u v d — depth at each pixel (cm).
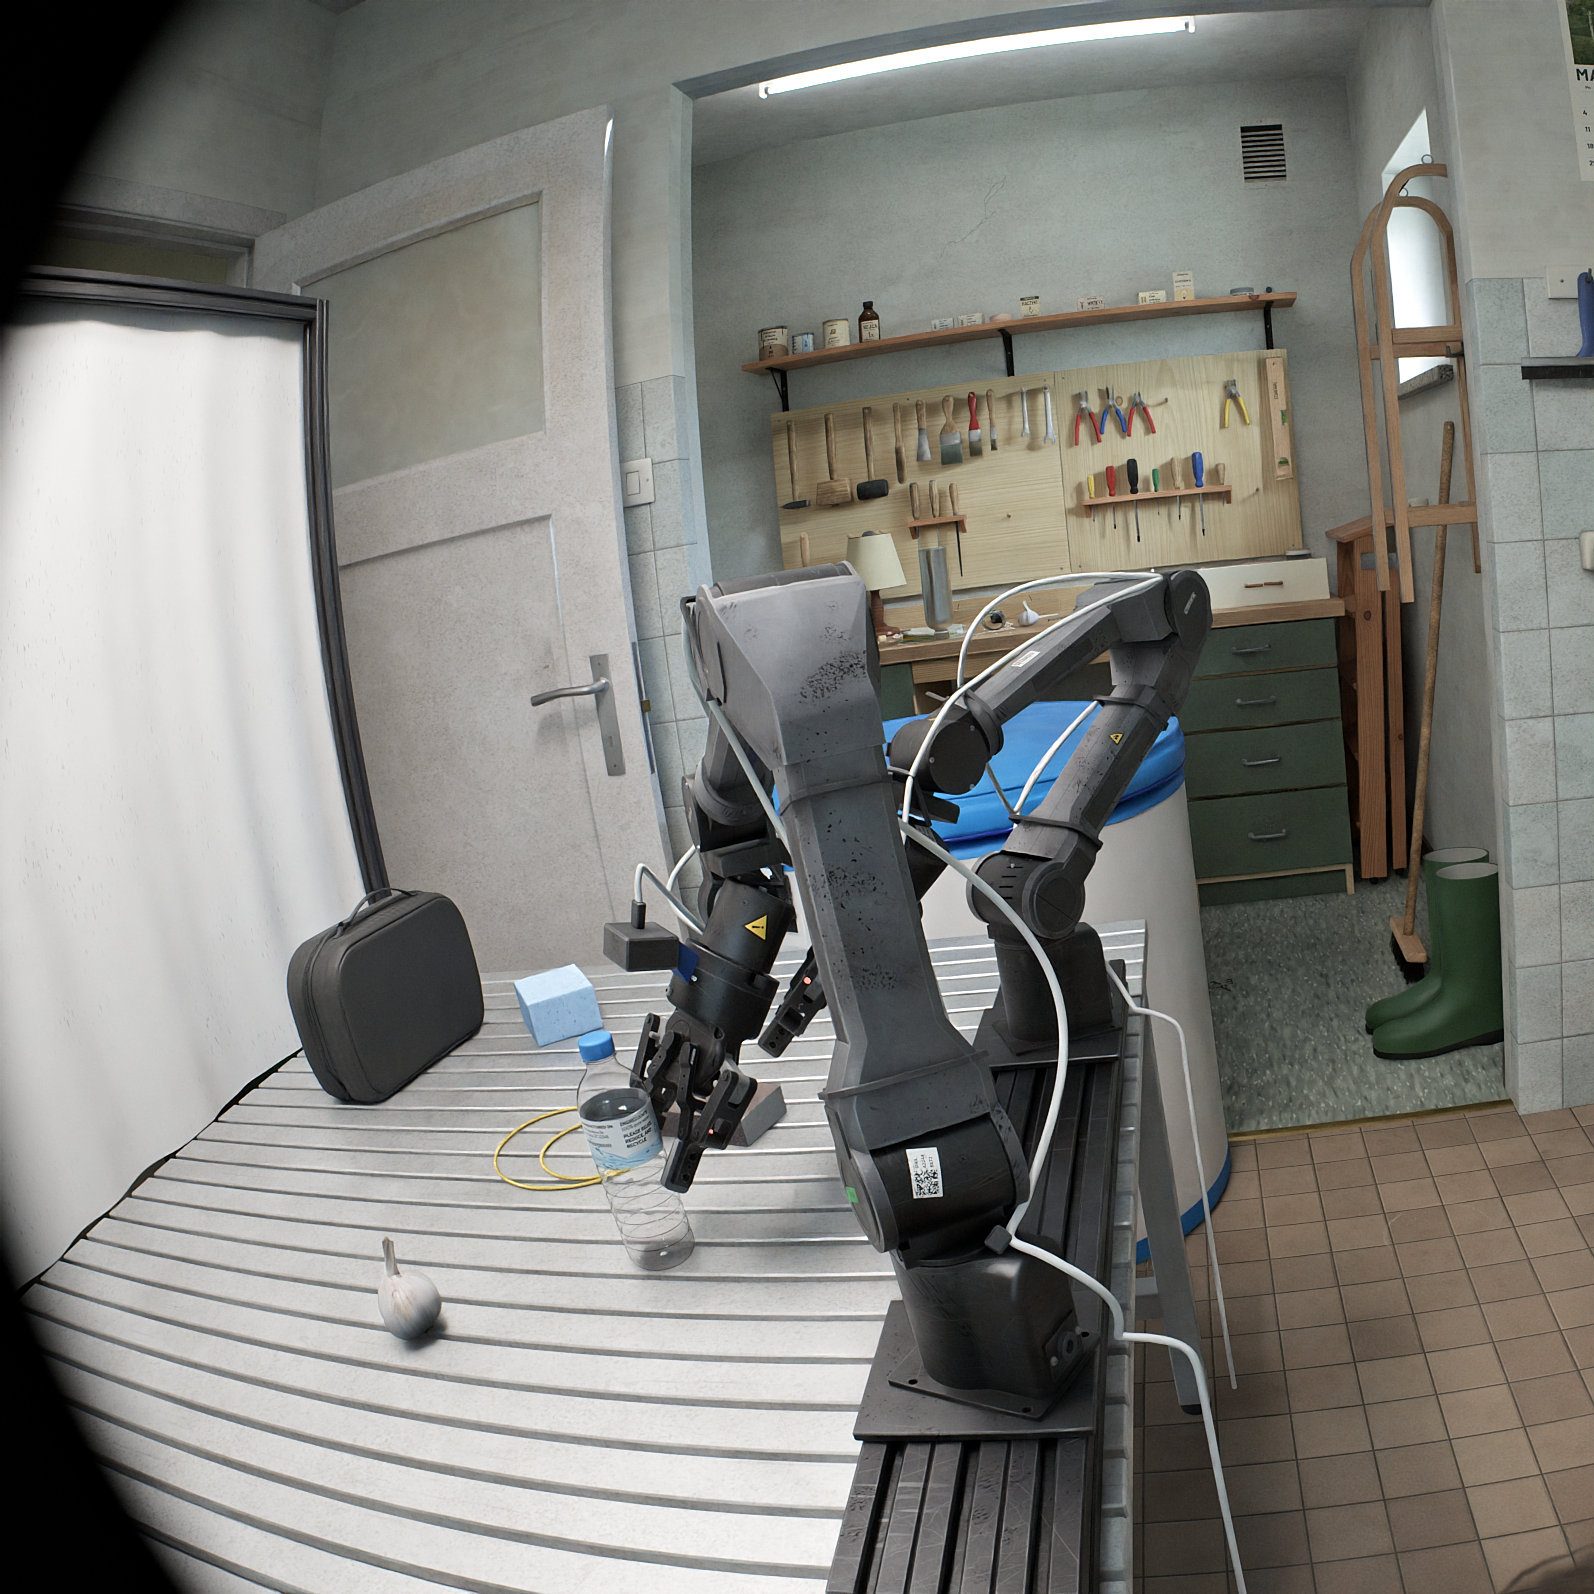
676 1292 75.1
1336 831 373.2
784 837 69.5
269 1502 44.8
